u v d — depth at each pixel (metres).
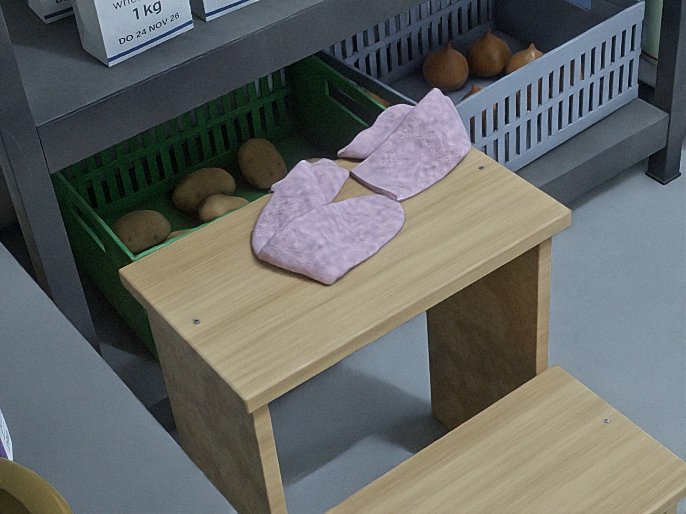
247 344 1.111
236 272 1.186
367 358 1.705
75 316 1.350
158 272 1.196
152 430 0.311
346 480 1.547
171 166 1.778
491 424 1.307
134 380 1.527
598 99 1.817
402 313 1.132
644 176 1.956
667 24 1.775
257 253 1.190
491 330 1.392
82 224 1.577
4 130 1.183
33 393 0.324
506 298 1.334
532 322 1.313
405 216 1.228
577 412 1.309
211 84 1.308
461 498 1.237
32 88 1.258
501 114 1.684
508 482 1.247
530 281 1.280
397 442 1.587
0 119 1.175
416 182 1.257
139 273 1.197
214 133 1.791
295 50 1.355
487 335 1.404
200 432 1.263
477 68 1.919
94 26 1.262
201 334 1.125
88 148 1.254
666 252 1.817
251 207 1.260
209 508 0.291
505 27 2.037
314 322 1.125
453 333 1.469
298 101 1.837
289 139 1.865
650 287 1.764
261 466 1.145
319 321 1.125
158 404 1.499
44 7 1.343
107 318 1.616
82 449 0.308
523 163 1.769
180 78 1.280
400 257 1.183
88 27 1.277
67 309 1.338
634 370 1.646
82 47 1.311
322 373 1.690
